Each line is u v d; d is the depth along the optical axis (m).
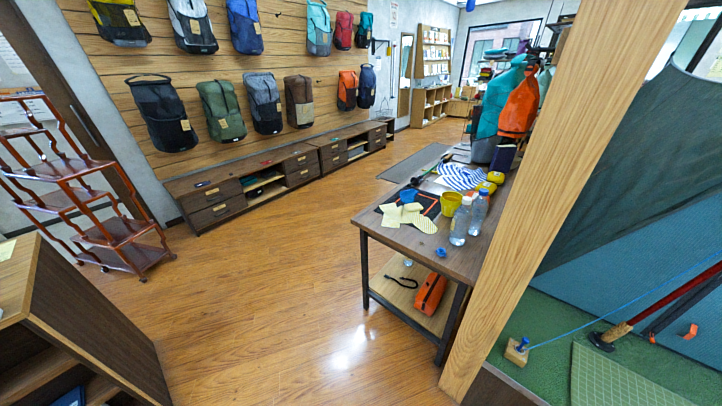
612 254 0.771
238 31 2.004
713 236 0.610
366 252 1.164
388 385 1.089
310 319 1.387
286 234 2.101
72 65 1.525
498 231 0.556
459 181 1.310
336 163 3.170
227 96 2.027
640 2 0.296
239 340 1.294
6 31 1.379
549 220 0.473
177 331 1.351
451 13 5.220
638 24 0.304
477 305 0.701
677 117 1.053
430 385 1.083
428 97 5.299
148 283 1.667
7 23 1.373
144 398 0.869
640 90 1.685
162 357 1.231
